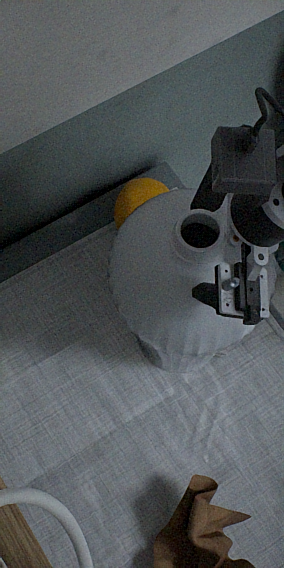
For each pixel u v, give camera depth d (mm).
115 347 1006
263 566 913
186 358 893
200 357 897
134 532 923
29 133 909
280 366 1001
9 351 1000
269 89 1149
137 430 965
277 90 1165
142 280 792
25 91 843
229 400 983
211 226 791
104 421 969
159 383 989
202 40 951
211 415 976
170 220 803
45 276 1039
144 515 930
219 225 773
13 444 958
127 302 809
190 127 1109
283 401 986
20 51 788
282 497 943
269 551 920
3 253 1052
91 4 790
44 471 947
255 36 1010
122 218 1010
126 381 989
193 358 883
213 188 602
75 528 412
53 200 1062
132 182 1027
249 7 949
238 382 992
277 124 1261
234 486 946
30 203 1035
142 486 942
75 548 427
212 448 962
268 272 811
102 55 867
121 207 1014
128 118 1000
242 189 600
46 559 636
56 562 910
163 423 969
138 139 1056
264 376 996
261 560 916
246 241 692
